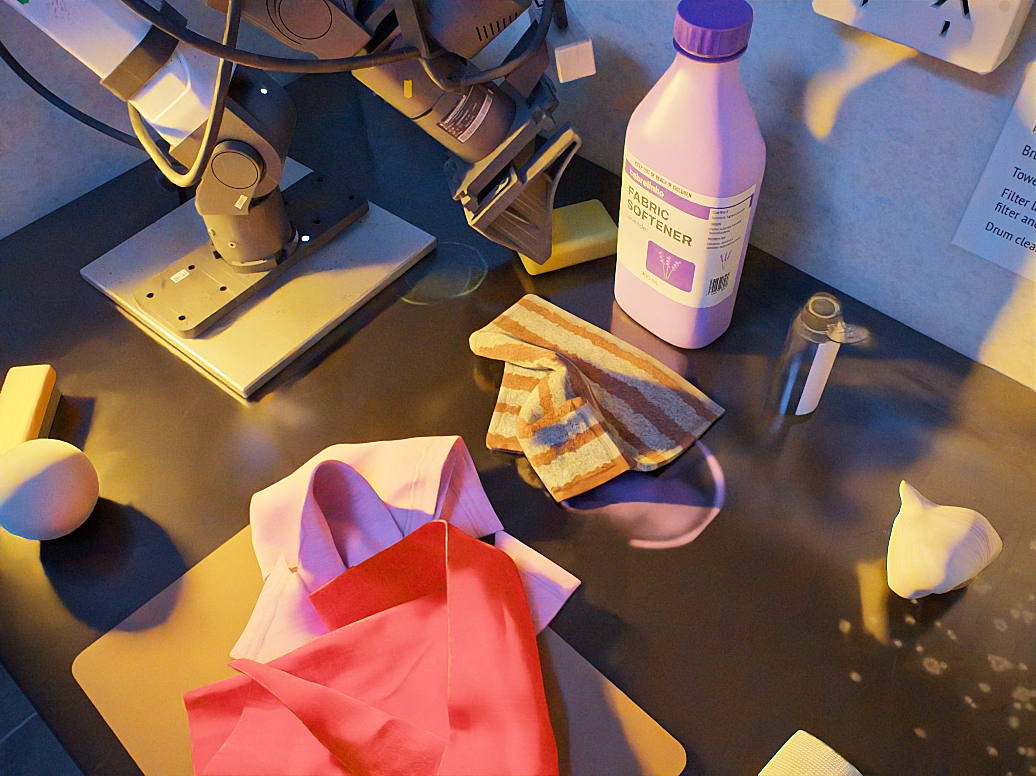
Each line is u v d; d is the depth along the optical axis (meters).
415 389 0.660
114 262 0.739
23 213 0.807
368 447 0.595
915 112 0.584
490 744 0.478
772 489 0.598
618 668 0.523
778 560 0.564
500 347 0.642
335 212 0.756
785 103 0.648
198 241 0.753
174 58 0.583
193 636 0.539
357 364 0.677
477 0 0.544
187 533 0.588
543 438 0.594
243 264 0.706
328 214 0.755
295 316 0.694
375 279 0.718
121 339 0.700
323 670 0.509
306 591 0.530
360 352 0.685
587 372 0.660
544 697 0.494
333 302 0.703
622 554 0.570
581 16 0.733
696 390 0.647
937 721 0.499
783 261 0.736
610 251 0.735
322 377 0.670
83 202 0.809
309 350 0.688
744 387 0.653
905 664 0.520
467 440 0.630
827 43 0.597
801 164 0.671
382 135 0.861
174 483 0.614
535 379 0.658
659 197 0.591
